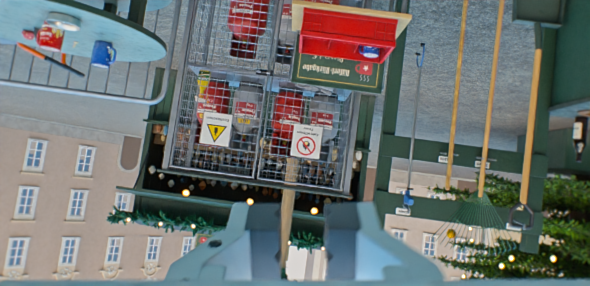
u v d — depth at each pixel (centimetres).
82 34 181.0
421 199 256.5
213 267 11.1
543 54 266.0
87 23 163.7
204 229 715.6
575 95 241.4
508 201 850.6
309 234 705.7
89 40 189.6
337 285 9.4
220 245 12.1
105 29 168.5
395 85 265.1
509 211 247.9
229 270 12.3
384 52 214.6
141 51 196.6
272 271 13.4
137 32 166.5
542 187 258.6
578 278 761.6
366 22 198.2
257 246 13.1
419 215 255.7
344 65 228.6
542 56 265.9
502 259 807.2
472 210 255.7
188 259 11.5
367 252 12.5
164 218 709.5
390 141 259.8
